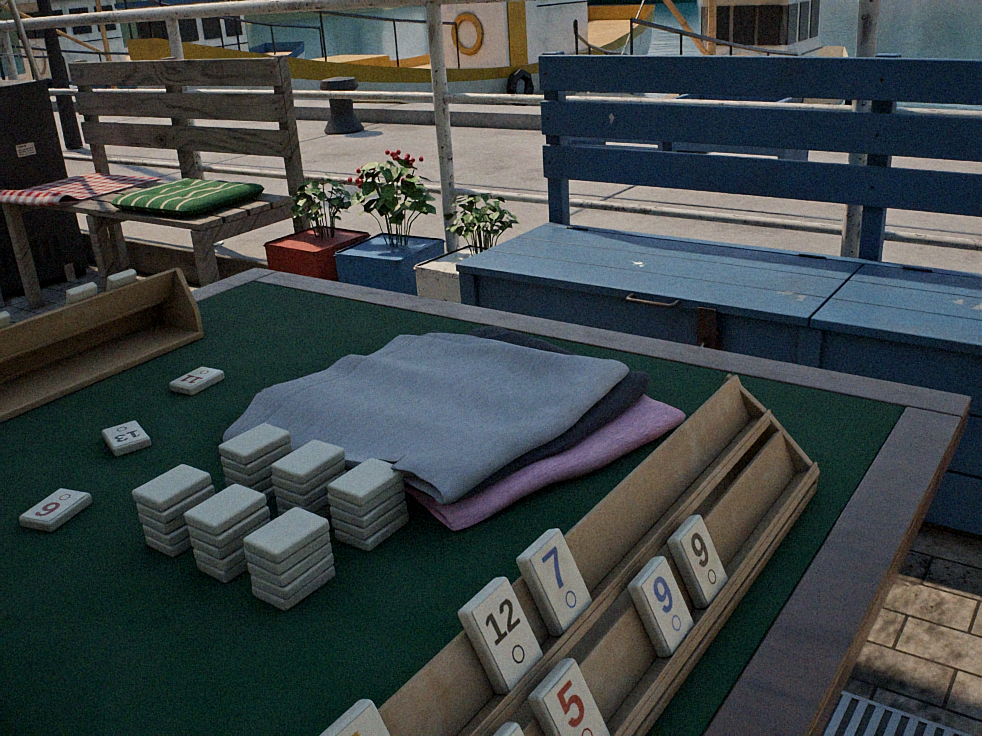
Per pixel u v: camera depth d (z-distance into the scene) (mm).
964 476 1659
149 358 859
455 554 544
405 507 572
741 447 544
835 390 713
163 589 528
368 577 528
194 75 3017
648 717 406
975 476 1655
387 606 503
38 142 3542
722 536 498
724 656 450
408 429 635
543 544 406
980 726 1326
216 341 896
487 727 353
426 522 578
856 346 1690
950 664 1450
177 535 554
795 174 2010
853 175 1939
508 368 715
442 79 2675
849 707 1381
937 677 1426
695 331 1873
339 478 554
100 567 551
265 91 3110
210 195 2811
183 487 555
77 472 664
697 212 2373
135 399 779
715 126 2074
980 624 1531
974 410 1606
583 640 456
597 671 399
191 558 555
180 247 3588
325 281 1051
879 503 564
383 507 556
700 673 440
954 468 1664
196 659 470
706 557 466
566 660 379
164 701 443
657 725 411
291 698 441
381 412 655
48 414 761
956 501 1684
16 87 3428
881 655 1480
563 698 368
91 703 443
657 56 2092
